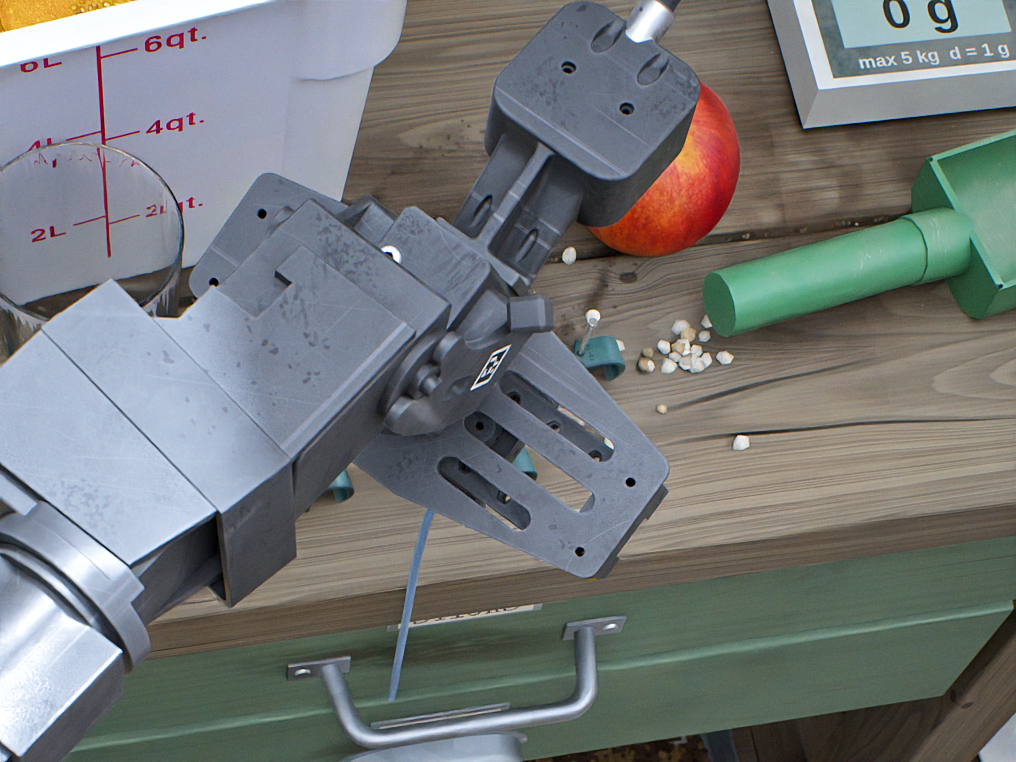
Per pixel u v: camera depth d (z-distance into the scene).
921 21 0.909
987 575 1.017
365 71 0.779
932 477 0.882
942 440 0.888
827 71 0.896
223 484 0.524
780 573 0.963
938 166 0.889
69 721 0.515
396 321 0.546
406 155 0.900
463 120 0.909
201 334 0.537
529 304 0.588
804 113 0.913
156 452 0.524
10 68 0.697
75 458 0.521
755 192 0.915
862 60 0.900
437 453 0.667
